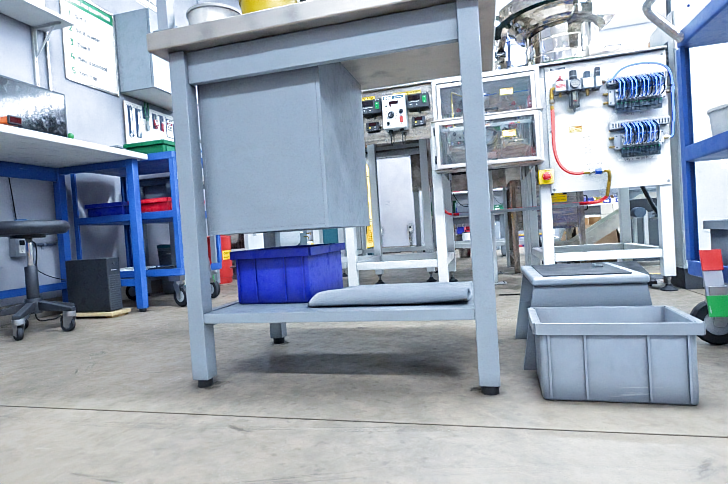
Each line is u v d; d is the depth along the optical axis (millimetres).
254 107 1170
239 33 1092
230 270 4109
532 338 1154
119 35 3363
